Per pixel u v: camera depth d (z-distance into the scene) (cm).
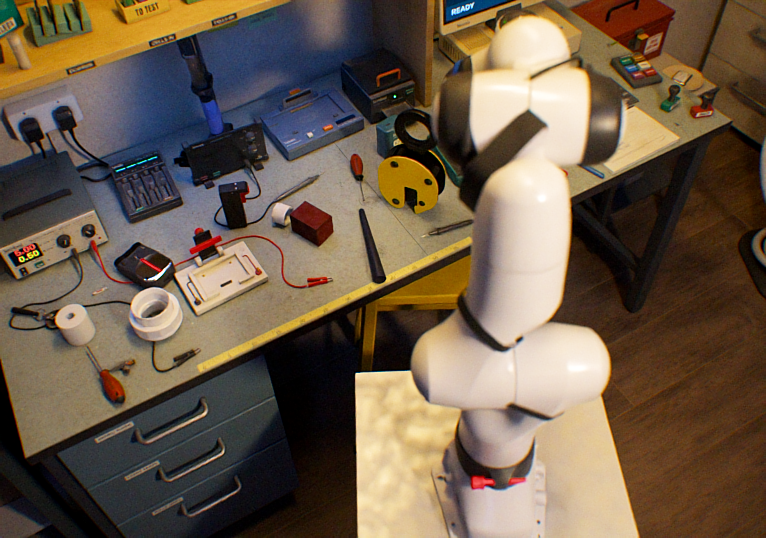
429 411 128.9
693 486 191.0
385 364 220.8
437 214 154.1
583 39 192.8
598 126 78.8
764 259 227.0
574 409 127.5
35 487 152.9
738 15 250.6
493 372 89.8
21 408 129.0
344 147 170.0
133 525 157.9
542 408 93.5
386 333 228.2
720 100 271.8
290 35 178.2
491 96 80.6
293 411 212.2
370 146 169.7
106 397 129.5
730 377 211.2
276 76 184.2
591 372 90.7
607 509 115.8
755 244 234.1
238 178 165.1
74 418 127.1
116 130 171.7
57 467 133.6
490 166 79.6
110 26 132.5
